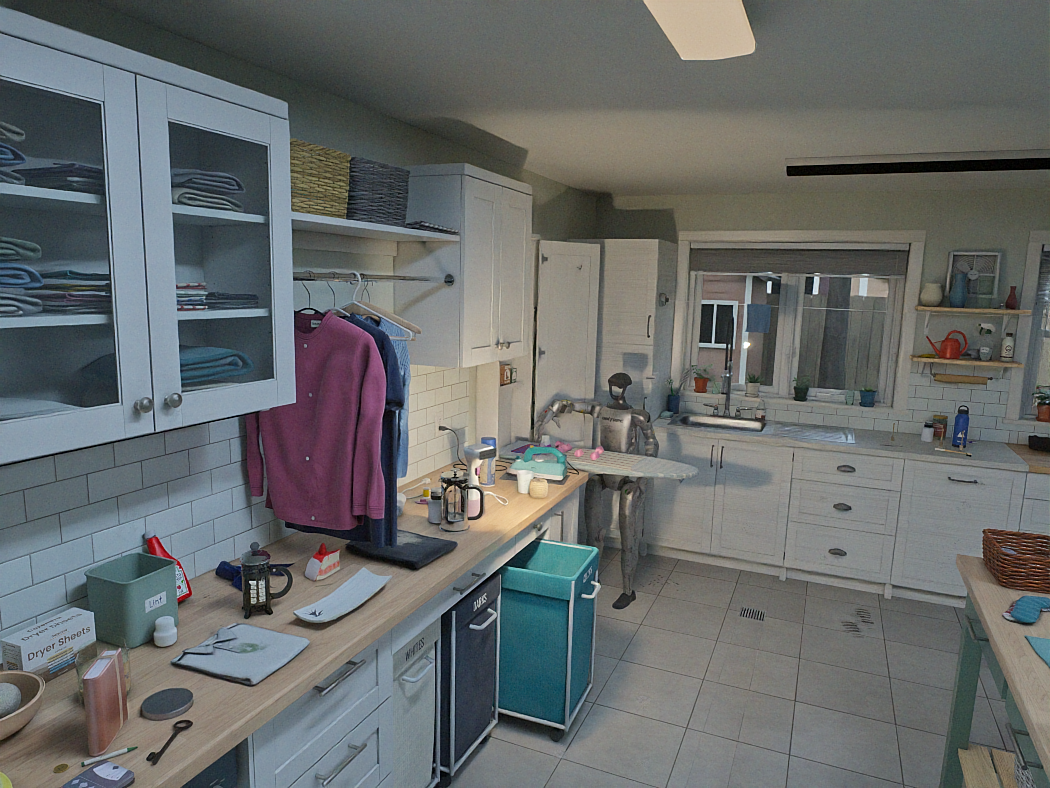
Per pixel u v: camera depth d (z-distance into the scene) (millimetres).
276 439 2145
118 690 1357
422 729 2328
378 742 1959
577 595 2759
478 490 2539
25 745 1317
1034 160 3012
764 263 4775
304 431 2111
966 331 4347
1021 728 1689
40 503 1643
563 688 2747
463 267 2761
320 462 2094
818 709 3068
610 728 2905
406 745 2237
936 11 1581
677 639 3657
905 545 4098
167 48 1850
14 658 1475
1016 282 4207
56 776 1238
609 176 4169
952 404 4424
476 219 2831
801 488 4289
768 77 2125
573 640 2753
